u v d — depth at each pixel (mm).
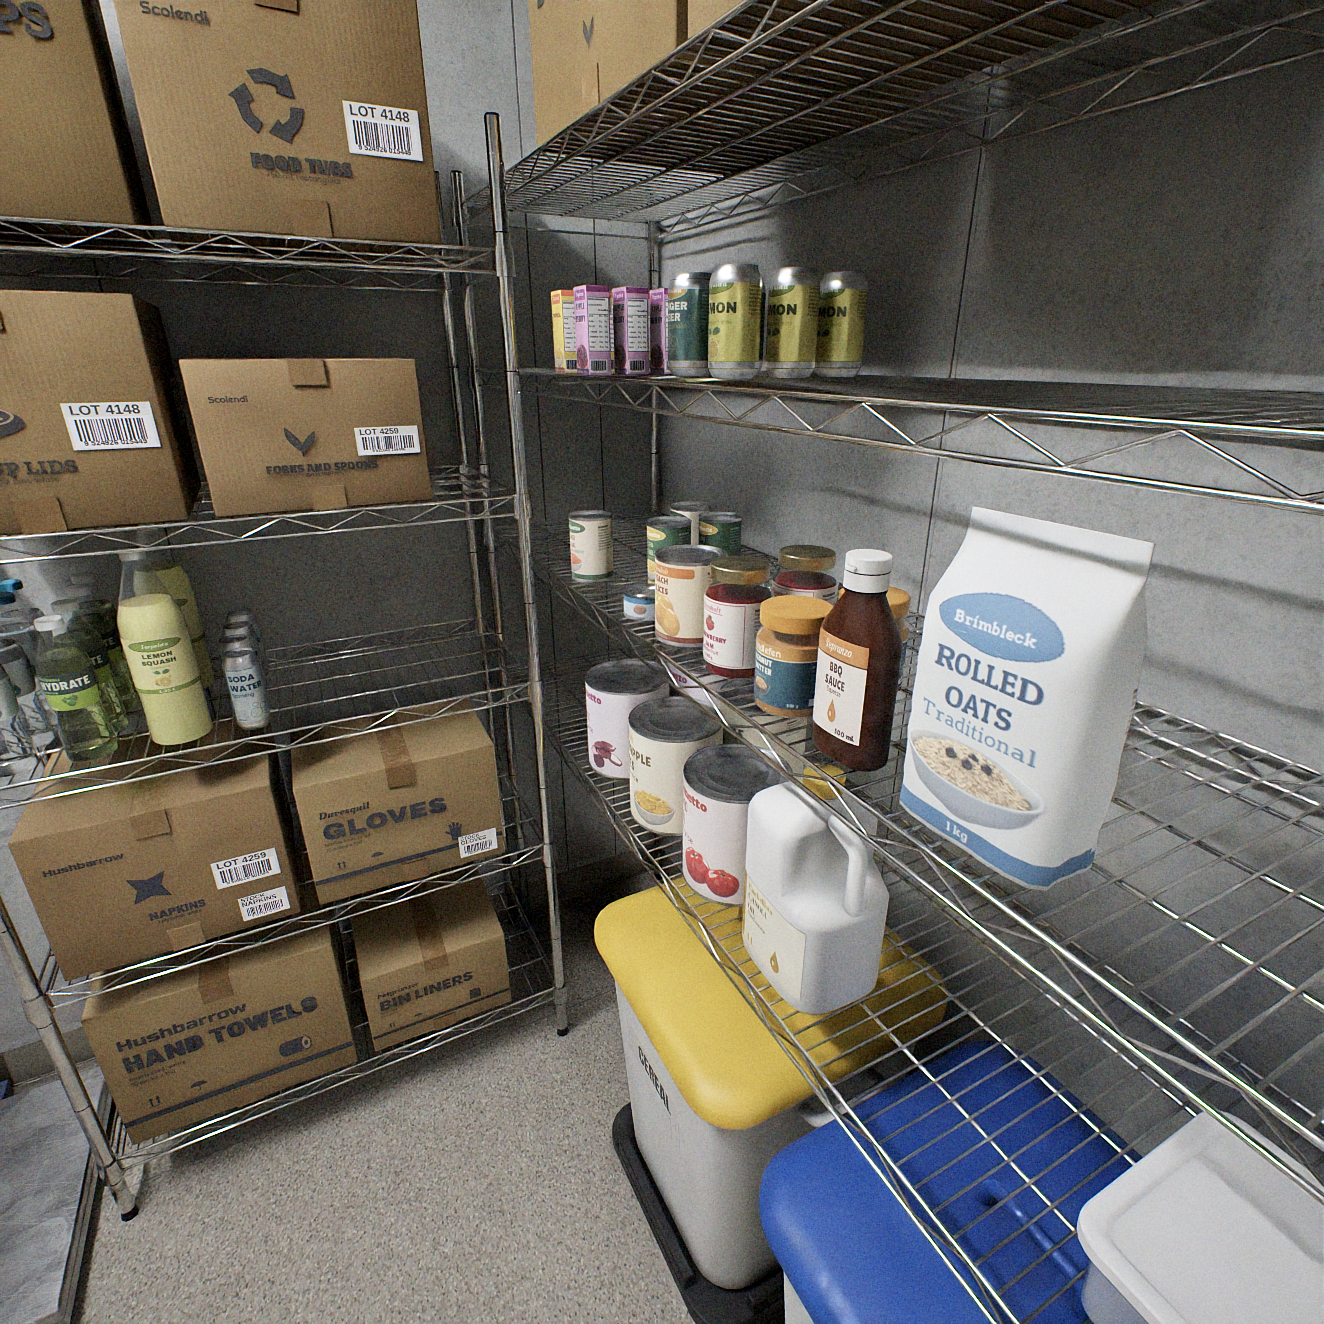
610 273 1664
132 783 1268
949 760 578
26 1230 1309
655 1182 1333
